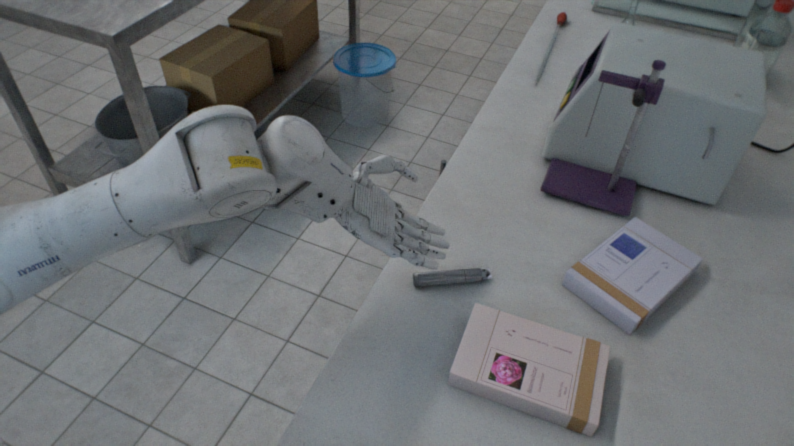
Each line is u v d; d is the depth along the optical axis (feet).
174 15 5.261
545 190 3.210
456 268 2.840
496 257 2.901
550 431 2.253
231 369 5.702
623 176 3.291
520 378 2.304
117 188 1.909
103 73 9.553
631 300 2.604
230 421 5.321
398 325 2.588
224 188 1.824
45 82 9.301
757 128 2.821
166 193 1.870
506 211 3.146
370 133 8.588
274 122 2.031
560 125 3.248
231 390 5.542
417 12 11.563
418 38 10.777
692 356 2.520
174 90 6.920
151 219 1.923
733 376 2.455
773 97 4.077
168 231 7.022
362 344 2.511
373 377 2.398
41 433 5.183
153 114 7.105
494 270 2.839
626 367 2.470
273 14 8.101
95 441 5.147
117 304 6.222
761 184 3.381
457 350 2.504
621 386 2.404
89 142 6.952
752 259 2.947
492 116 3.797
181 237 6.340
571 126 3.223
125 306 6.206
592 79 3.006
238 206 1.960
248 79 7.496
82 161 6.694
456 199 3.203
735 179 3.406
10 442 5.116
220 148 1.873
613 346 2.544
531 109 3.871
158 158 1.895
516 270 2.843
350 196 2.246
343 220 2.277
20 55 9.881
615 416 2.307
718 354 2.531
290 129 2.042
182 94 6.857
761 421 2.311
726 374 2.461
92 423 5.264
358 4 8.606
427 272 2.730
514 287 2.766
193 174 1.895
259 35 8.001
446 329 2.580
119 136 6.847
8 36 10.344
